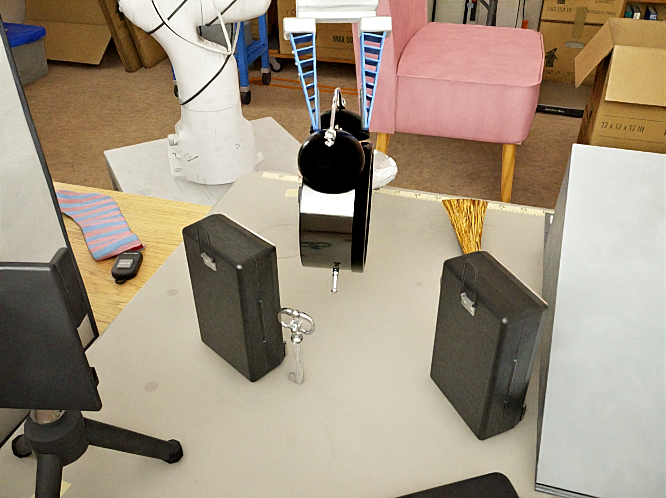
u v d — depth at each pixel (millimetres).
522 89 1900
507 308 396
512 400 442
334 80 3188
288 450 453
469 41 2250
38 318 317
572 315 474
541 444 435
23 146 541
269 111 2858
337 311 580
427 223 704
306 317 461
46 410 365
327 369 519
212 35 2822
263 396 496
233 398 494
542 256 650
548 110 2797
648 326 462
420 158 2458
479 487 402
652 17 3062
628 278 482
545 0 2938
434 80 1954
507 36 2303
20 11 3556
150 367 522
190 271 497
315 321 569
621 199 516
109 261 817
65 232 611
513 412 452
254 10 1037
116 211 916
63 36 3425
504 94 1916
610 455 424
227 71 1079
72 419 380
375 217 715
